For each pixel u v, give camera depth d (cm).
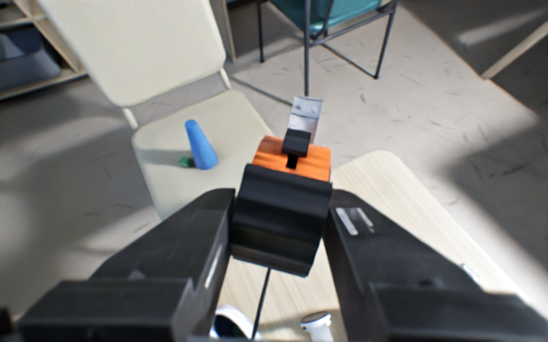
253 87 163.8
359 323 7.1
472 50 169.5
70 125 156.0
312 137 17.3
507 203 118.2
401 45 176.2
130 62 79.6
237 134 87.4
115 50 76.4
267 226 11.0
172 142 87.3
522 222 113.7
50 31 151.4
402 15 192.7
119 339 5.7
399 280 7.4
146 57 81.0
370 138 139.8
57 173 139.3
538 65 159.3
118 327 5.6
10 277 113.9
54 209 128.8
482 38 174.6
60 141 150.2
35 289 110.8
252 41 187.2
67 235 121.8
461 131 138.9
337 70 167.4
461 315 5.6
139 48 79.0
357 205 11.6
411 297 6.0
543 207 116.6
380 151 49.1
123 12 73.3
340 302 9.3
